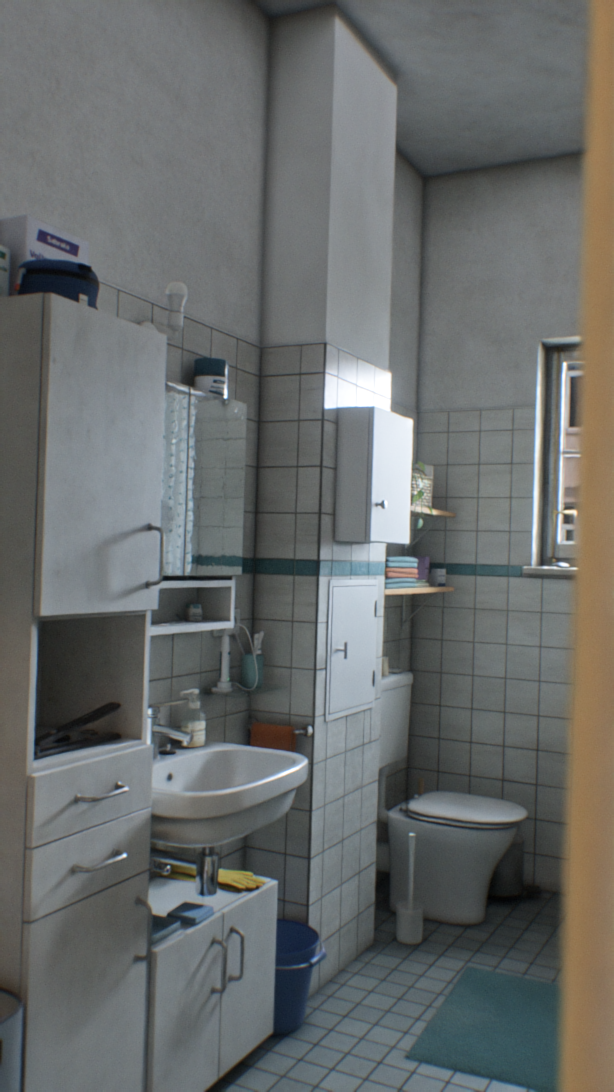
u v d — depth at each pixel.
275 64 3.233
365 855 3.489
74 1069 1.970
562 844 4.181
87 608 1.973
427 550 4.490
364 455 3.155
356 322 3.332
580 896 0.160
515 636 4.294
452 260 4.475
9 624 1.885
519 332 4.325
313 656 3.110
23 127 2.248
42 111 2.302
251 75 3.144
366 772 3.480
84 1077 1.998
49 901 1.893
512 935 3.693
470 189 4.444
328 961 3.234
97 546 1.996
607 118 0.160
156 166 2.704
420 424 4.520
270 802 2.466
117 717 2.211
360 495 3.158
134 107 2.611
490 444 4.366
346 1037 2.868
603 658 0.158
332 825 3.237
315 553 3.115
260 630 3.201
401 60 3.488
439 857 3.763
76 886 1.962
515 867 4.052
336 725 3.246
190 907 2.476
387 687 3.920
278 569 3.175
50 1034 1.904
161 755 2.658
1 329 1.912
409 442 3.422
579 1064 0.159
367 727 3.478
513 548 4.307
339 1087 2.596
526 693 4.266
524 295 4.319
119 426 2.050
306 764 2.634
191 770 2.682
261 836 3.182
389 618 4.275
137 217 2.633
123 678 2.206
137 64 2.618
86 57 2.435
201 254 2.912
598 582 0.159
